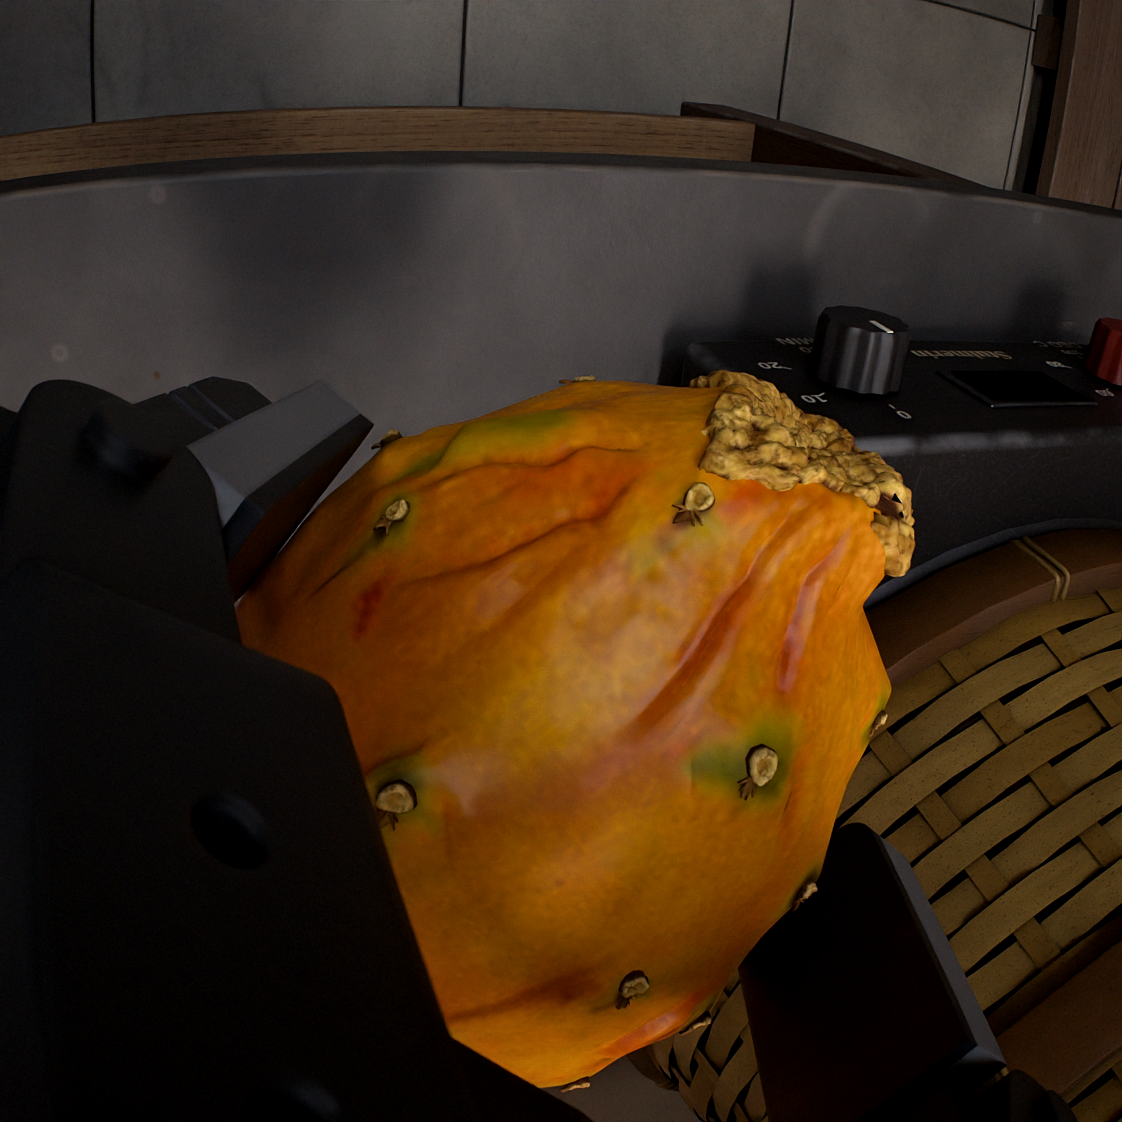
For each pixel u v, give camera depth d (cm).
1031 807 23.1
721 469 7.5
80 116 64.0
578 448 7.9
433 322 29.7
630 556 7.4
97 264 25.3
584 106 76.5
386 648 7.6
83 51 61.2
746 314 33.1
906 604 27.1
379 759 7.4
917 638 26.0
